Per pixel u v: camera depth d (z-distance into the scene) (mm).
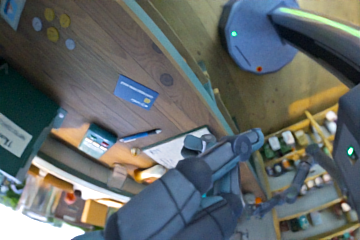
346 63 230
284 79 1094
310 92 1155
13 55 158
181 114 303
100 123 333
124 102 279
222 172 81
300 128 1409
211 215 64
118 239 52
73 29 155
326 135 1248
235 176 97
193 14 774
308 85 1094
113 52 195
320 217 833
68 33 158
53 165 371
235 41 690
